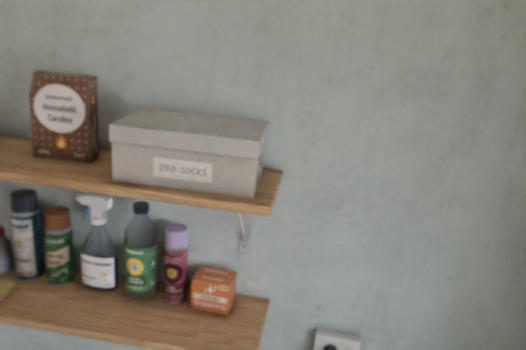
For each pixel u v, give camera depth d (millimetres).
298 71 1027
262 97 1056
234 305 1172
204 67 1054
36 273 1197
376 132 1045
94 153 1038
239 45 1028
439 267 1123
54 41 1084
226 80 1056
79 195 1127
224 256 1197
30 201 1135
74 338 1351
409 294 1157
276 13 996
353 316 1198
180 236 1100
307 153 1082
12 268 1230
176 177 920
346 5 972
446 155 1039
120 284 1215
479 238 1087
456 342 1180
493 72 972
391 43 982
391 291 1161
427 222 1093
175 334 1048
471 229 1083
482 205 1062
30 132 1166
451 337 1177
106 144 1146
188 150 896
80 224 1228
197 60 1051
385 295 1167
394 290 1159
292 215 1135
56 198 1214
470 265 1111
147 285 1144
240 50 1031
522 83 971
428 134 1030
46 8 1063
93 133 1023
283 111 1059
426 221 1092
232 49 1033
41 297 1133
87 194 1121
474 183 1049
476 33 954
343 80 1020
